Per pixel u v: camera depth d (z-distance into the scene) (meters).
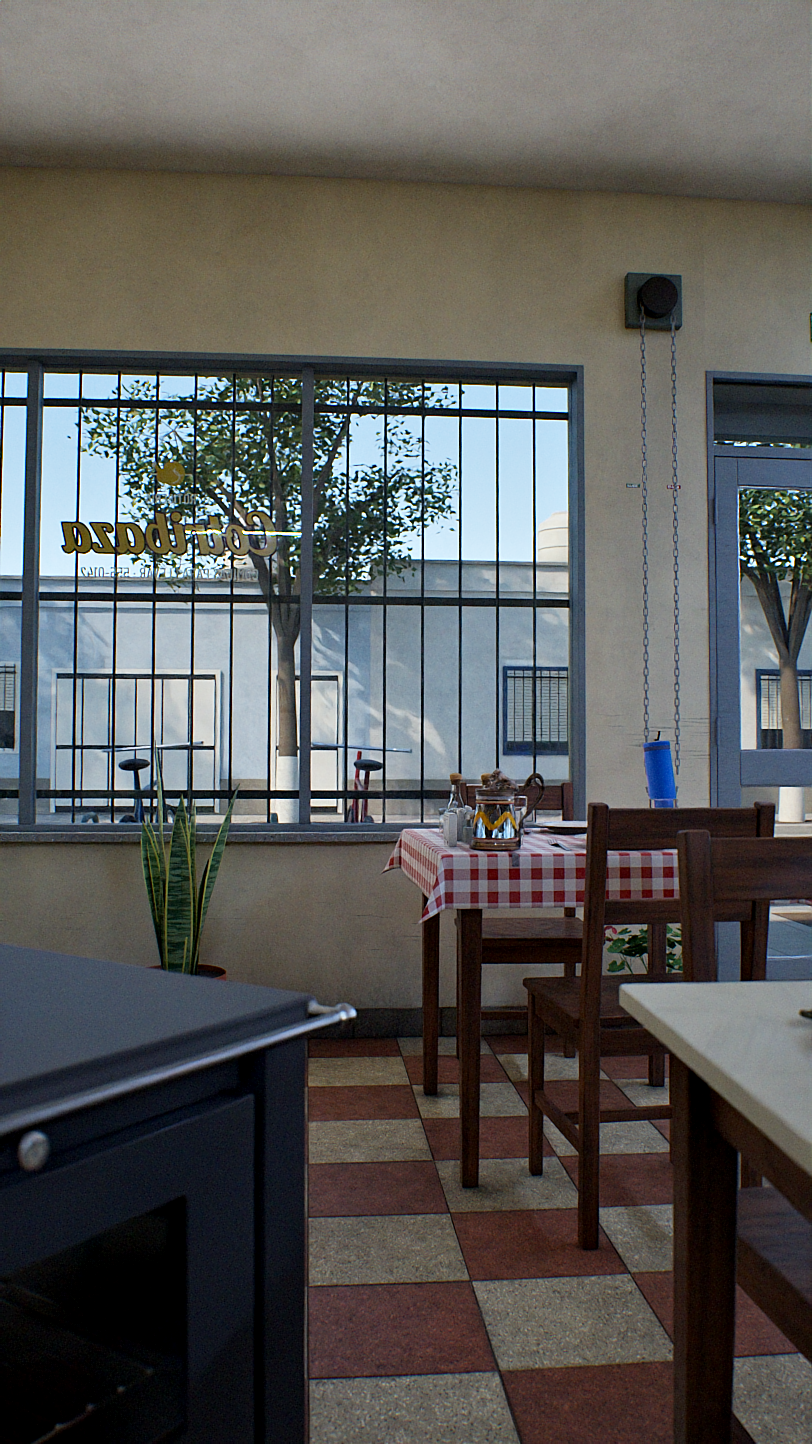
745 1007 0.953
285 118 3.424
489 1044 3.613
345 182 3.794
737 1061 0.785
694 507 3.861
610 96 3.294
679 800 3.820
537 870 2.389
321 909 3.701
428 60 3.125
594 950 2.103
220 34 3.004
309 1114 2.902
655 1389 1.622
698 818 2.120
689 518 3.858
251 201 3.763
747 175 3.745
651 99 3.306
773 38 2.997
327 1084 3.169
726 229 3.908
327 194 3.787
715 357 3.887
